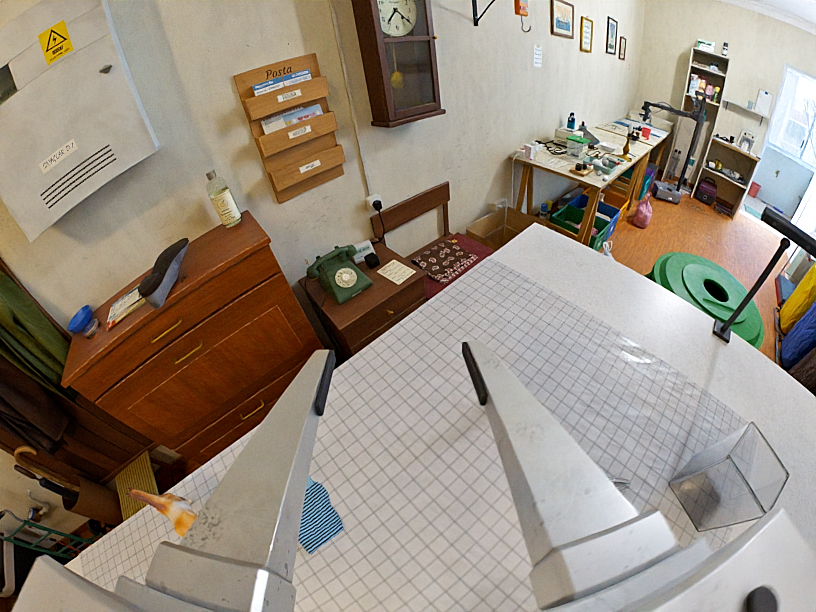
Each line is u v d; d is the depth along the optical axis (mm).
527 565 340
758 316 668
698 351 531
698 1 1263
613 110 2540
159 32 437
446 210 1644
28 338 454
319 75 839
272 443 72
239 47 624
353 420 566
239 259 755
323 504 448
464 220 1847
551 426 73
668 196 2571
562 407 523
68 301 615
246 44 631
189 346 776
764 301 1465
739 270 1753
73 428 700
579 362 584
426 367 633
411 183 1413
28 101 222
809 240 252
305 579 355
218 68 626
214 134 745
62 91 282
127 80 393
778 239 1982
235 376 952
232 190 893
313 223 1191
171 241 827
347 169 1152
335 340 1402
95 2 207
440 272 1454
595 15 1472
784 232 304
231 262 742
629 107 2846
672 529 306
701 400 450
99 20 246
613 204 2399
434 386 599
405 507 439
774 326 1288
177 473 1258
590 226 1775
